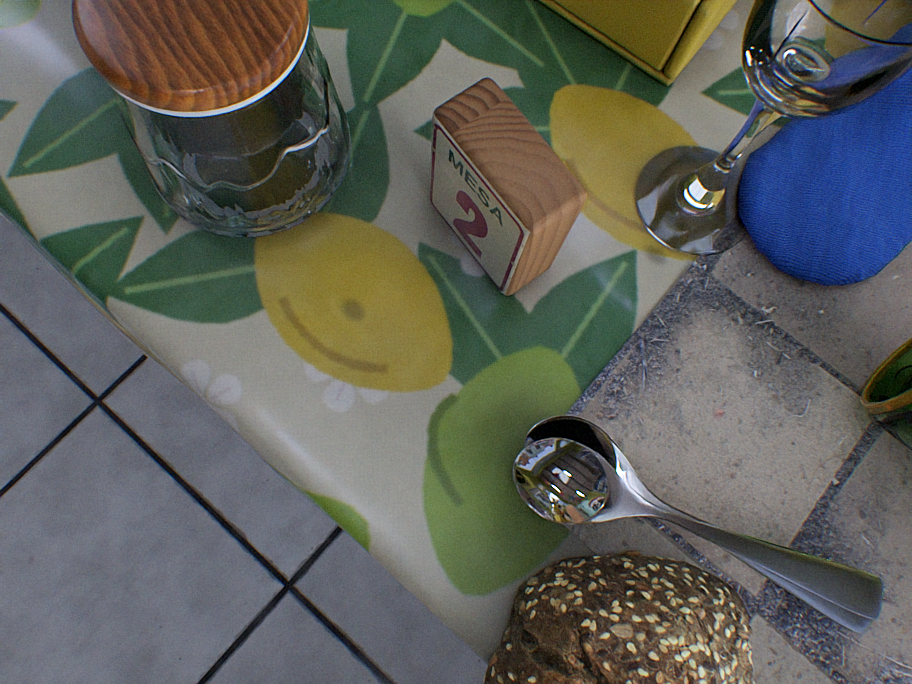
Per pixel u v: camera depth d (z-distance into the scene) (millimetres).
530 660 301
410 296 367
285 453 343
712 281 377
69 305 1122
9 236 1146
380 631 1021
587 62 409
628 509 323
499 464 347
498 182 293
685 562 324
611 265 377
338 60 401
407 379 356
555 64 408
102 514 1043
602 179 390
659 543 340
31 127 381
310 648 1011
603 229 382
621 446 352
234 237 370
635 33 388
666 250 381
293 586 1031
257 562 1037
